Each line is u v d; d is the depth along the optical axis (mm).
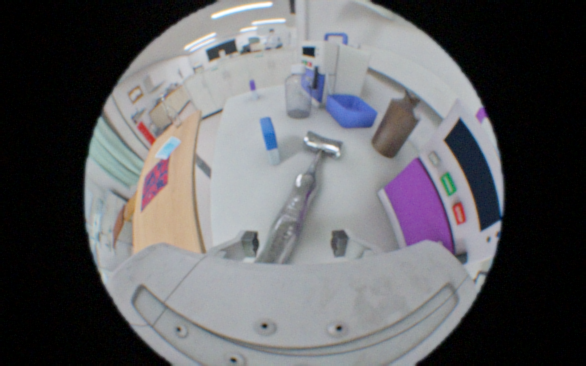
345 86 239
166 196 251
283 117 283
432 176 81
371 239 162
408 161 225
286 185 202
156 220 220
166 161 312
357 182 202
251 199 193
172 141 364
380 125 195
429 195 89
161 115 1700
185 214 229
